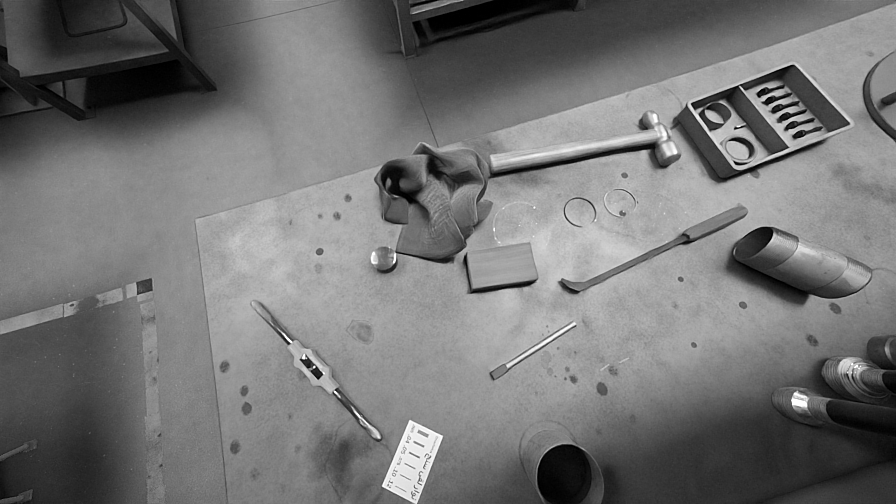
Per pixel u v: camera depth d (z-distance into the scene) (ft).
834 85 1.803
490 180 1.669
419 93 5.369
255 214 1.625
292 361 1.426
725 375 1.397
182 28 5.772
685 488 1.283
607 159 1.697
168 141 5.137
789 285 1.504
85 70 4.655
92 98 5.359
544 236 1.580
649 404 1.366
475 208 1.455
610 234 1.580
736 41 5.588
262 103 5.333
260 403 1.380
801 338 1.438
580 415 1.356
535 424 1.348
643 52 5.559
